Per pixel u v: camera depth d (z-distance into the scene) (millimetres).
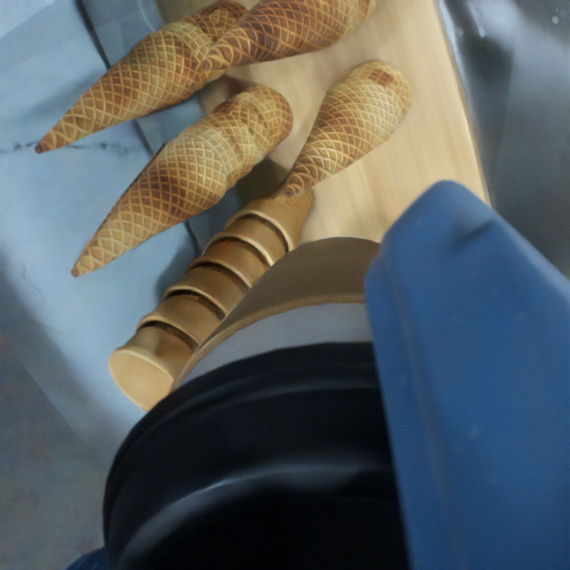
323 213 463
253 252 377
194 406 58
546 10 313
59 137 264
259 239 377
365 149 317
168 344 301
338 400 53
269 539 54
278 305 80
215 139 345
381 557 53
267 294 90
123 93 291
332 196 450
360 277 89
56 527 392
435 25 334
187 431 57
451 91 358
